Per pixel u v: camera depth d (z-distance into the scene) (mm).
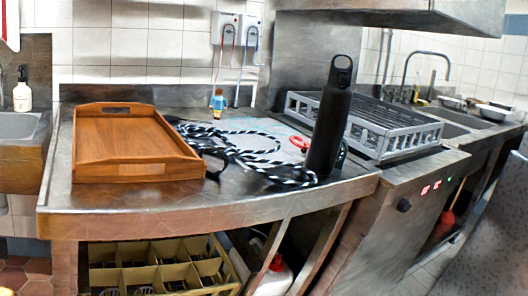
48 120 937
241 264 724
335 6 584
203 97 1067
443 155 405
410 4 331
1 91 1042
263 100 1013
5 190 774
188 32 1028
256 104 1065
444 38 927
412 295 529
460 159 354
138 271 747
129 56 1057
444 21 458
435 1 267
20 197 1219
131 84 1062
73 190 525
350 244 464
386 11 571
